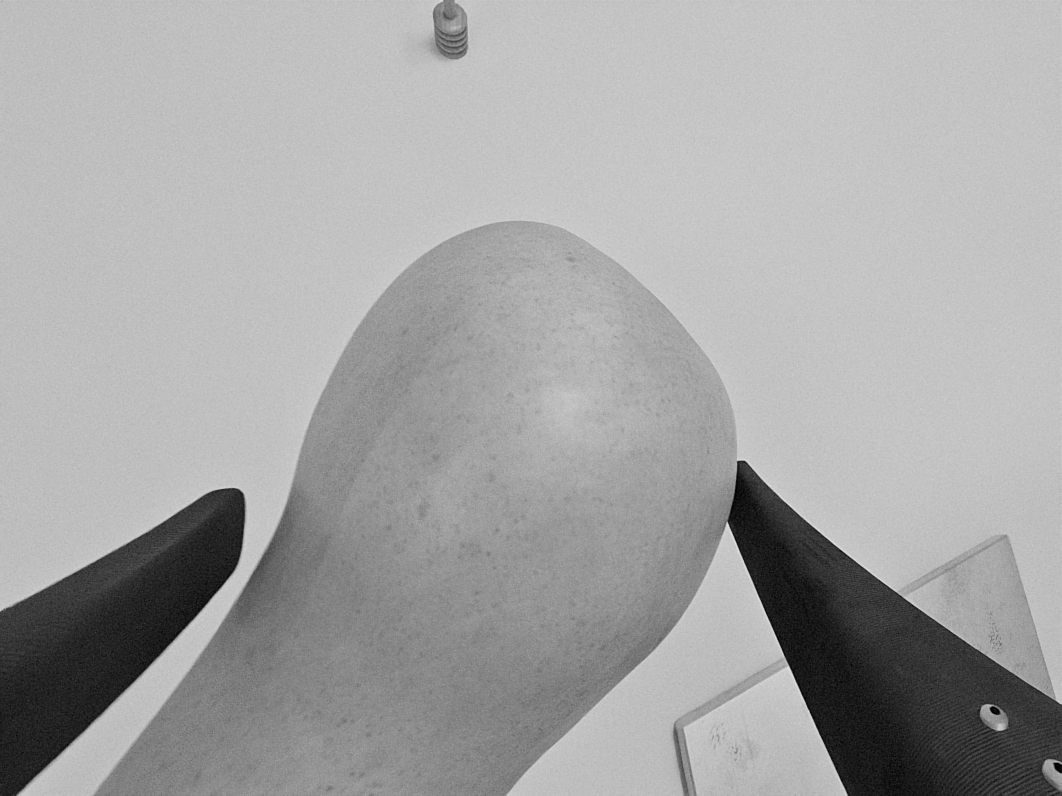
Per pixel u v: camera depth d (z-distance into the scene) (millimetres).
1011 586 492
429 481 74
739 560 418
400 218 381
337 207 367
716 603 404
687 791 368
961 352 557
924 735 64
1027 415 572
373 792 78
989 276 598
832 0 602
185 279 332
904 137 597
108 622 72
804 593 87
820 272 511
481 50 432
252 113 363
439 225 390
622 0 494
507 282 84
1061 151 702
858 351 507
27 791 288
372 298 363
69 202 329
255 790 76
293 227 355
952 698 68
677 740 373
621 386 83
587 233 431
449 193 397
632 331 88
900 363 523
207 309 332
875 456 487
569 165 438
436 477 74
